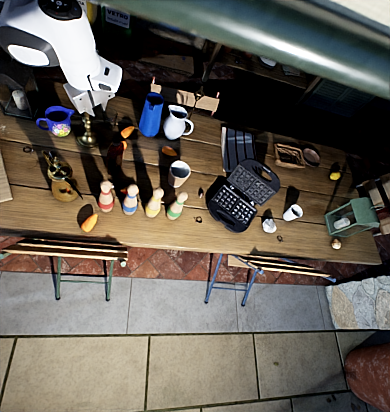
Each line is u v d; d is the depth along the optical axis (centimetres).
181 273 185.0
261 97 309.1
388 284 168.3
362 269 240.8
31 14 43.7
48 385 135.7
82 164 115.3
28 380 134.1
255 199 129.5
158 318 167.2
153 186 121.9
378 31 13.5
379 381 159.3
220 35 12.5
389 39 13.7
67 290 157.7
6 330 140.1
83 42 48.2
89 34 48.6
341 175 170.6
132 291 169.4
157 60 271.4
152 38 285.1
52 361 140.6
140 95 248.1
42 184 105.7
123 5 11.3
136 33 287.7
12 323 142.2
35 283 154.0
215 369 164.7
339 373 189.6
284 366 179.1
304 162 153.7
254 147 155.0
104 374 145.4
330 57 13.5
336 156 178.1
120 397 143.1
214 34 12.5
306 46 12.9
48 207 102.5
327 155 175.3
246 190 127.8
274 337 185.9
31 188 103.6
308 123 316.5
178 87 270.2
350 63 13.8
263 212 136.0
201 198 127.5
